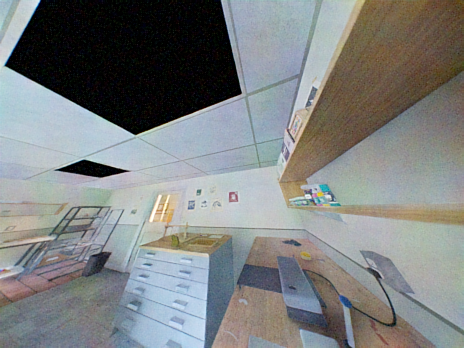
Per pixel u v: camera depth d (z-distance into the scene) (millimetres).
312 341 238
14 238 1941
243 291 487
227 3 362
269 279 526
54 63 493
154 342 733
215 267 949
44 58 476
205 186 2166
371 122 271
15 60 478
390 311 375
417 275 296
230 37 434
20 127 853
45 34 412
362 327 330
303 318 351
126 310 897
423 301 297
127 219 2436
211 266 900
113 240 2230
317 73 471
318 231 884
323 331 323
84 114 761
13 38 417
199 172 2082
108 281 1535
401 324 334
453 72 171
